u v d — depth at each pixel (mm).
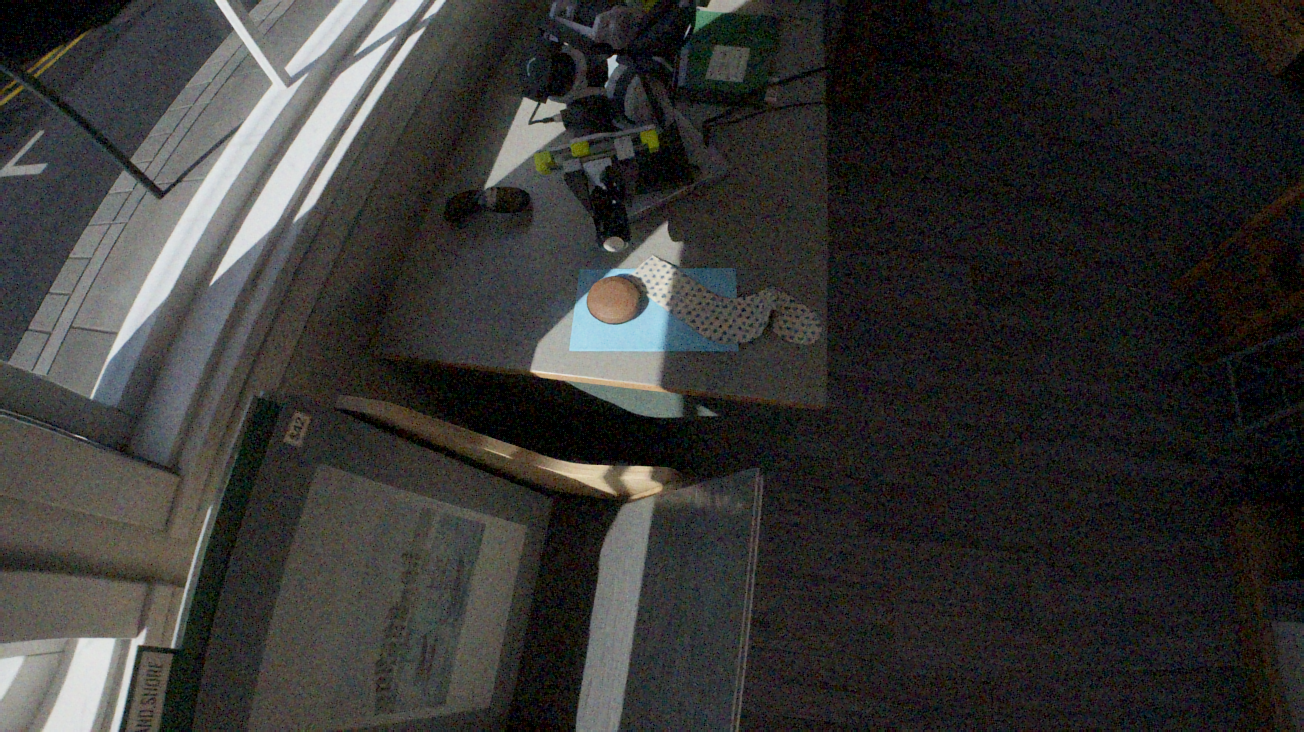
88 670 380
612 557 764
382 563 562
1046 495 1304
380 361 858
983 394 1435
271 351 603
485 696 709
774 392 675
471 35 974
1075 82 1991
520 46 1029
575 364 710
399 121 790
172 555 478
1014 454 1357
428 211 847
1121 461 1320
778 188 815
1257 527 1114
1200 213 1666
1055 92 1960
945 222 1690
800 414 742
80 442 356
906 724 1114
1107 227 1652
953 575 1245
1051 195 1721
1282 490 1022
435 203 854
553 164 638
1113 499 1280
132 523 414
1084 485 1304
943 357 1490
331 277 714
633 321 726
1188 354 1433
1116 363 1442
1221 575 1152
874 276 1617
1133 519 1251
